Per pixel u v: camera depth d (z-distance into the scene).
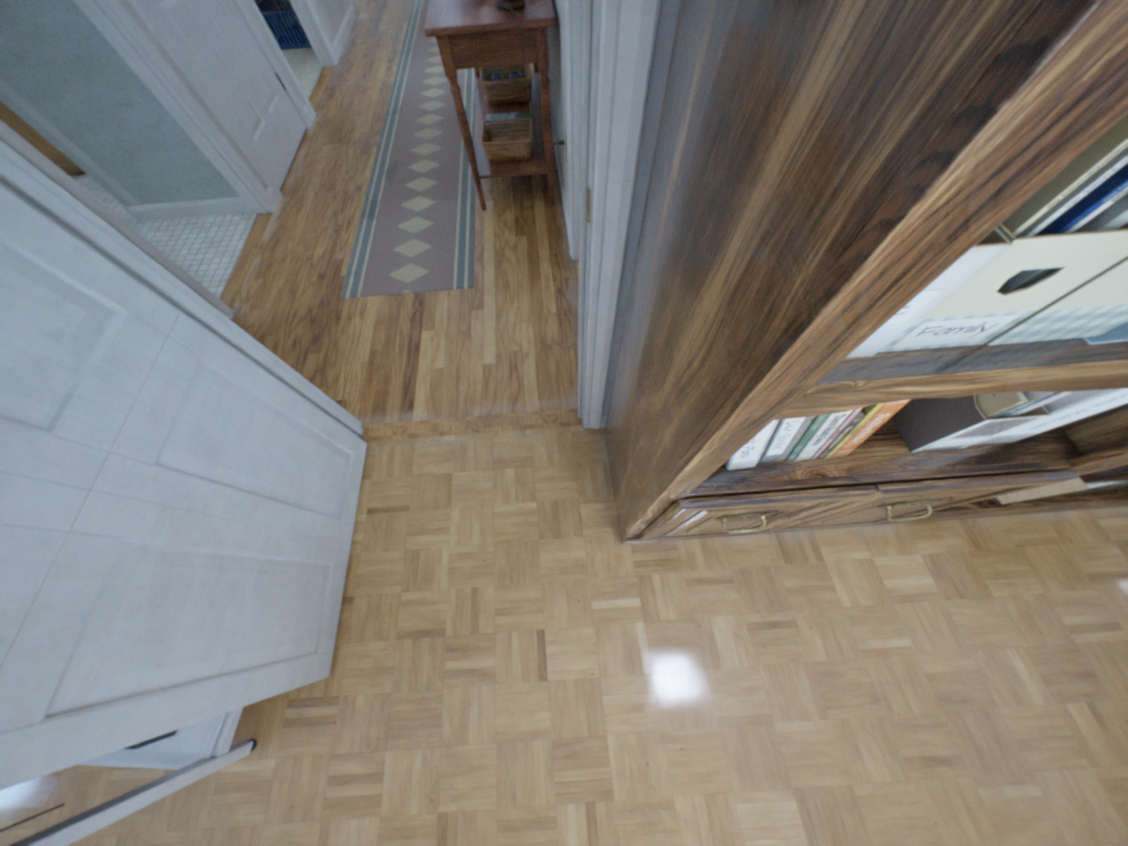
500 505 1.389
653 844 0.964
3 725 0.503
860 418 0.557
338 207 2.279
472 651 1.178
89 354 0.644
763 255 0.293
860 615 1.178
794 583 1.227
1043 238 0.235
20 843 0.642
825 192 0.224
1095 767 0.995
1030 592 1.187
